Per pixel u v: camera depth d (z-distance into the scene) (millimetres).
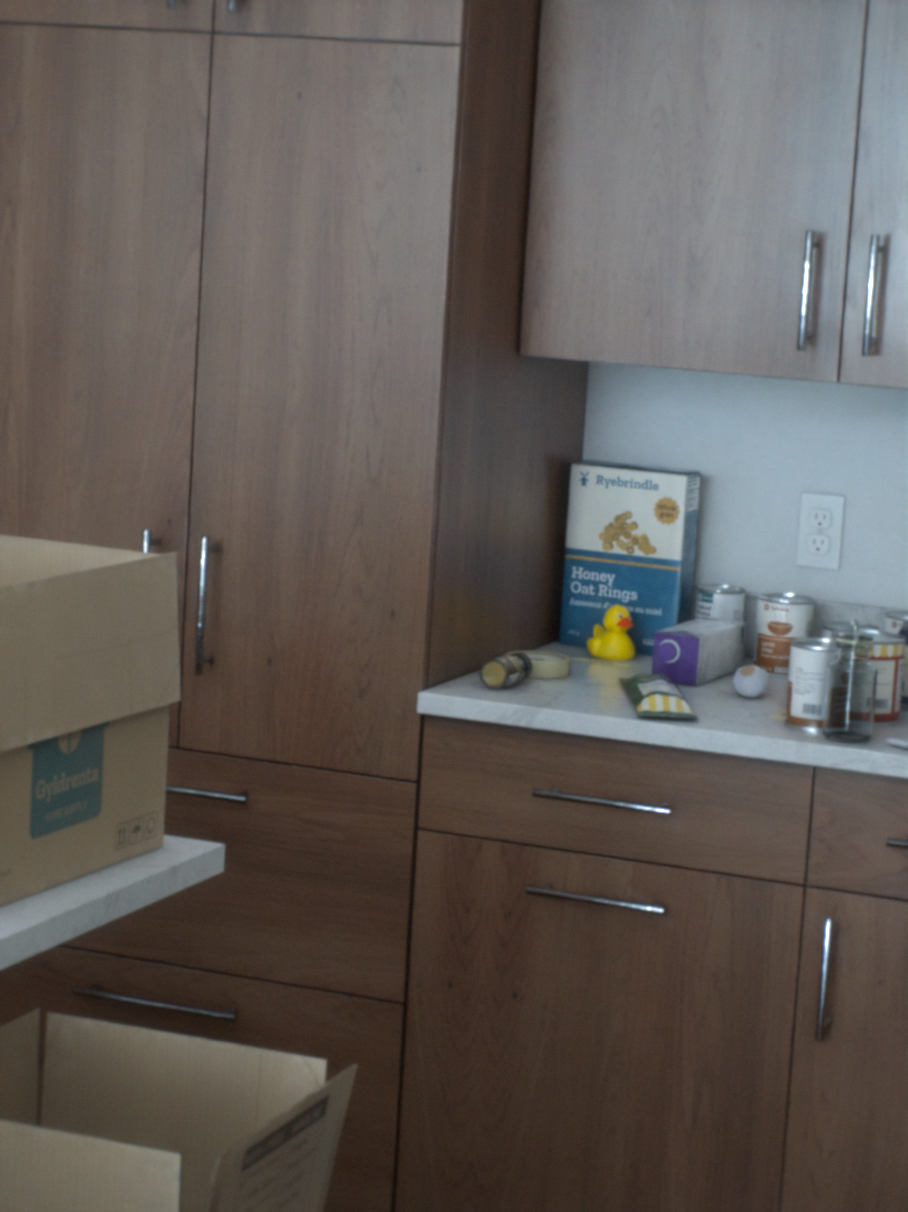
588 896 4319
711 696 4503
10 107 4556
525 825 4387
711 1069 4326
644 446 4911
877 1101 4242
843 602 4821
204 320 4480
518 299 4603
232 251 4452
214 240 4460
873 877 4208
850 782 4205
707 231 4489
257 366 4458
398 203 4350
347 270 4389
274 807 4528
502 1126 4453
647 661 4774
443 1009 4466
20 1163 2820
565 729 4319
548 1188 4437
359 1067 4526
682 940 4320
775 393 4822
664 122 4494
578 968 4382
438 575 4428
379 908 4485
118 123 4495
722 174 4471
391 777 4455
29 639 3057
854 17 4375
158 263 4497
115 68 4487
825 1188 4284
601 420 4932
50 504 4607
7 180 4572
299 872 4526
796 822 4239
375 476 4410
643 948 4342
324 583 4458
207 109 4441
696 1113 4341
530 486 4739
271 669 4505
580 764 4345
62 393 4579
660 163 4503
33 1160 2814
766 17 4421
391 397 4387
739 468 4857
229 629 4522
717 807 4279
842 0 4378
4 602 3013
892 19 4355
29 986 4715
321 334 4415
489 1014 4440
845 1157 4268
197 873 3346
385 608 4427
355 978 4512
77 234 4540
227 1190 2799
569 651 4822
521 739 4374
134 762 3291
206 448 4502
